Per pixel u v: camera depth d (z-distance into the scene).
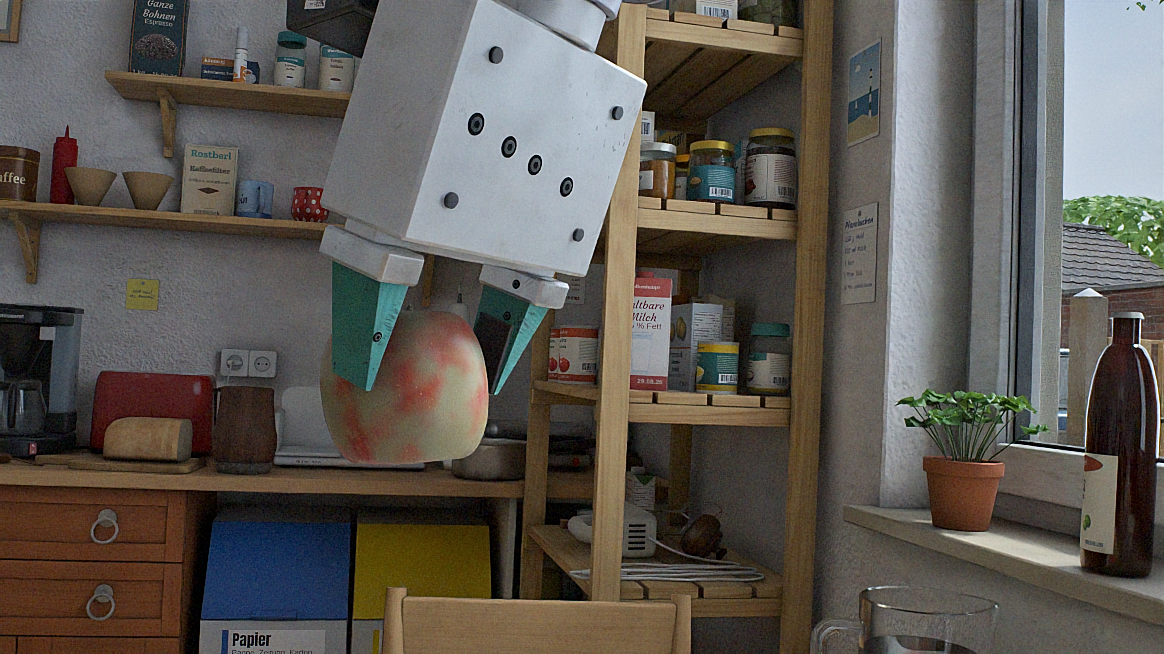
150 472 1.931
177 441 1.971
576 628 1.260
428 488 2.035
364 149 0.355
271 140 2.495
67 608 1.902
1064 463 1.189
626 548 1.720
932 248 1.432
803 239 1.559
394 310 0.365
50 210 2.168
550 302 0.431
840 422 1.533
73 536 1.909
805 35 1.584
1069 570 0.969
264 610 1.988
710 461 2.078
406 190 0.341
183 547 1.951
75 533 1.910
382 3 0.356
